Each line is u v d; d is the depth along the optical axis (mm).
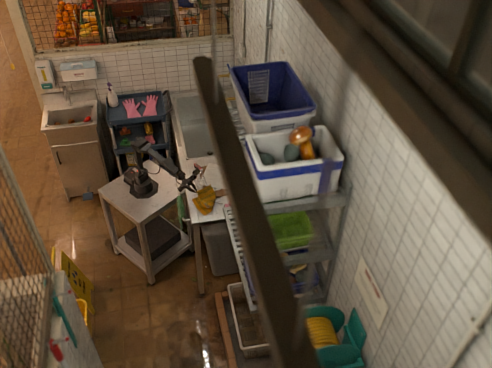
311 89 2275
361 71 1553
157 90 4164
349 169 1956
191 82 4186
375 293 1861
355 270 2047
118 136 4190
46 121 3827
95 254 3920
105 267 3824
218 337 3388
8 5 3433
